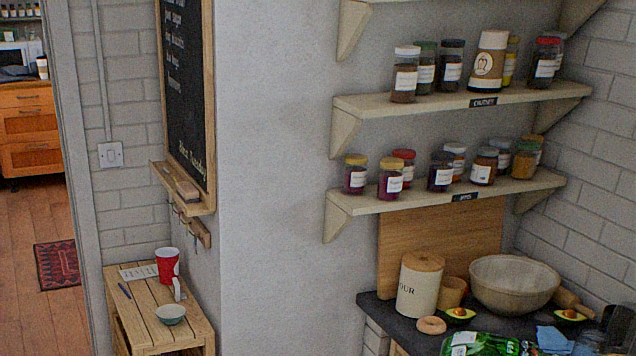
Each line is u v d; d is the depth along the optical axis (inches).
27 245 187.66
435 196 72.54
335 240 79.33
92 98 86.73
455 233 82.05
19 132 214.55
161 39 81.52
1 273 172.47
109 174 92.73
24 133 214.90
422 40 69.40
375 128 73.11
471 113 75.87
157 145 92.66
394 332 77.03
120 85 86.95
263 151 70.47
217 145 68.70
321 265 80.63
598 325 76.65
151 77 87.62
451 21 69.28
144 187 95.30
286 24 64.25
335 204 73.74
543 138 76.67
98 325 104.34
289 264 79.11
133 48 85.06
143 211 97.19
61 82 84.05
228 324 81.00
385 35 67.88
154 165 86.95
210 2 61.82
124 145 91.25
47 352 139.52
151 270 96.20
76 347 140.99
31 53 209.53
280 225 75.90
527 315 78.91
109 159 90.95
